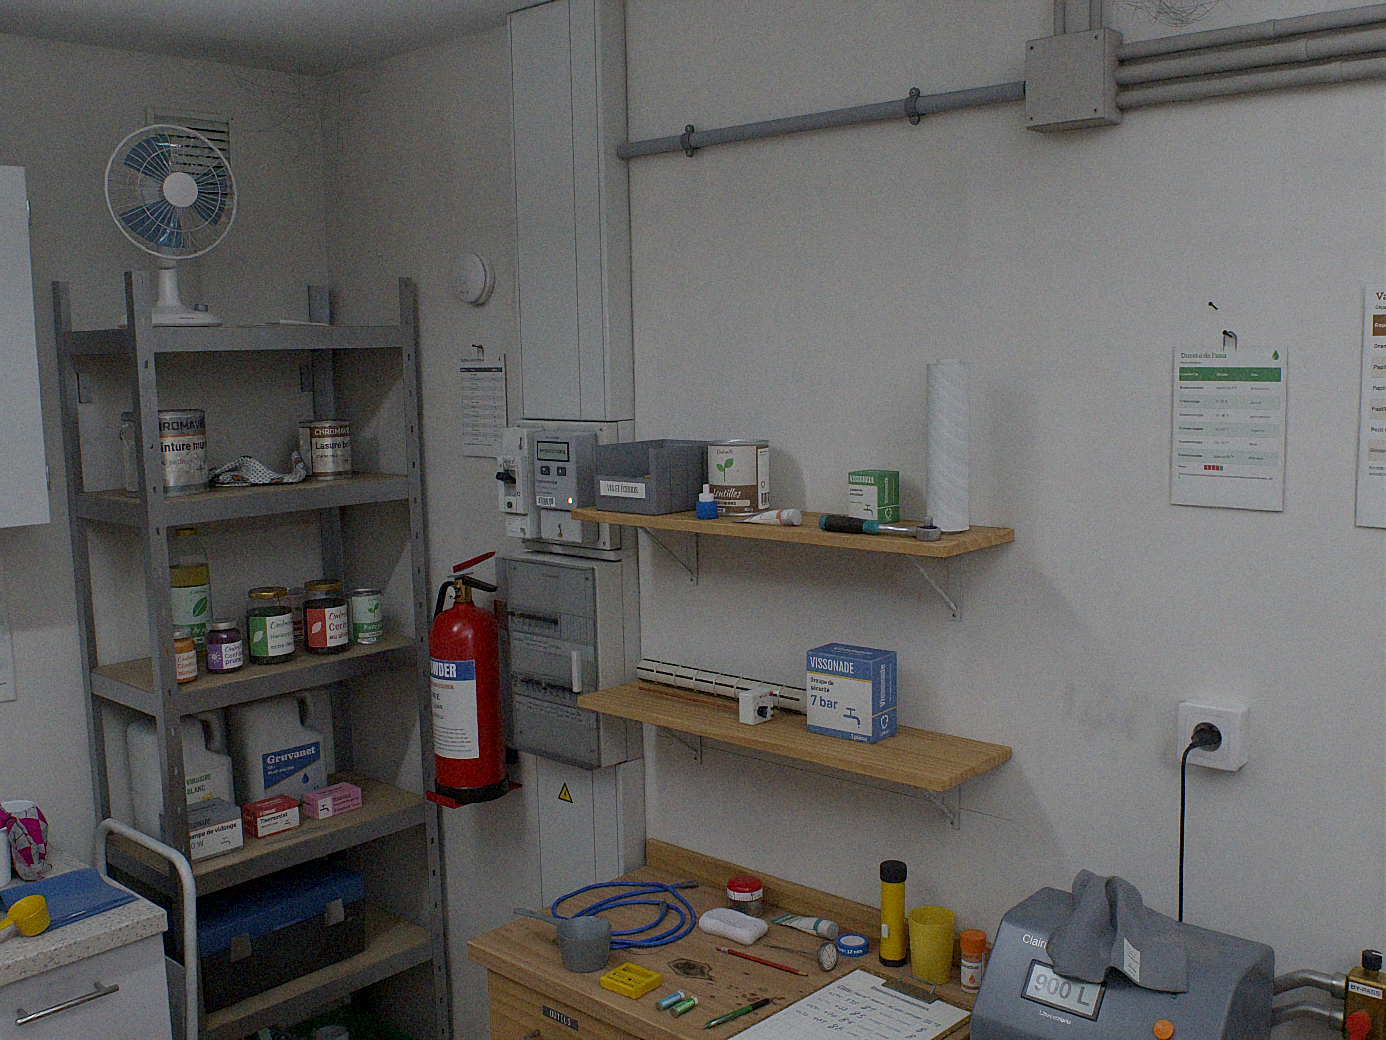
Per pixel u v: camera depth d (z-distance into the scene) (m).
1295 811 1.728
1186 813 1.829
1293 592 1.701
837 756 1.975
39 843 2.476
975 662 2.030
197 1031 2.470
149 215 2.476
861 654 2.056
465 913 2.981
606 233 2.366
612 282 2.386
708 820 2.443
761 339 2.238
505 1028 2.199
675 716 2.207
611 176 2.365
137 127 2.707
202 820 2.608
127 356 2.730
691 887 2.428
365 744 3.175
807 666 2.089
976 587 2.015
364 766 3.189
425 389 2.866
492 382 2.707
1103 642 1.886
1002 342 1.940
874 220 2.064
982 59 1.910
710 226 2.285
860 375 2.113
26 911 2.207
